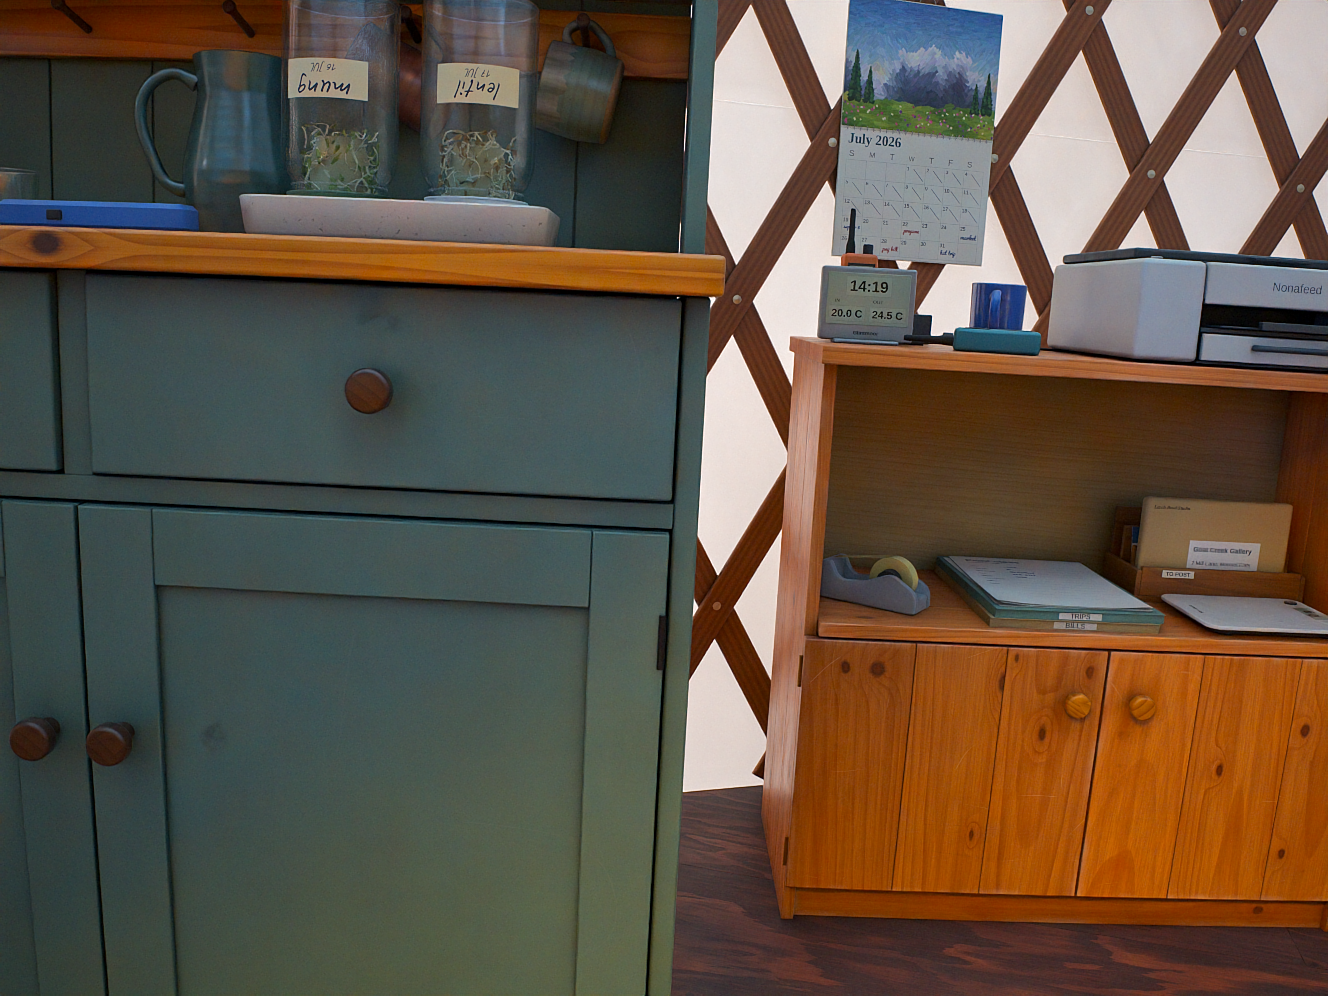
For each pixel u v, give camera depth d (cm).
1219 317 153.6
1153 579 164.0
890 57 176.8
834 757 149.1
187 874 90.5
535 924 91.3
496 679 87.4
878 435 175.2
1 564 85.0
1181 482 176.6
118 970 91.4
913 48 177.5
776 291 183.6
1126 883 152.7
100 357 82.0
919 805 150.4
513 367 82.2
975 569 167.3
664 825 89.7
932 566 179.1
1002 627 147.7
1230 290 137.9
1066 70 184.5
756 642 194.8
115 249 78.2
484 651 87.0
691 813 187.1
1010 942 152.0
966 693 147.5
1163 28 190.0
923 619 149.7
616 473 83.7
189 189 103.3
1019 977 143.7
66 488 84.6
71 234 78.0
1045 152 190.3
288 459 83.5
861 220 180.8
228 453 83.4
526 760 88.7
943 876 152.4
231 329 81.7
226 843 90.0
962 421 174.8
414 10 113.9
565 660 87.1
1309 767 149.7
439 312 81.5
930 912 156.8
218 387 82.5
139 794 88.4
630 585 85.3
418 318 81.6
